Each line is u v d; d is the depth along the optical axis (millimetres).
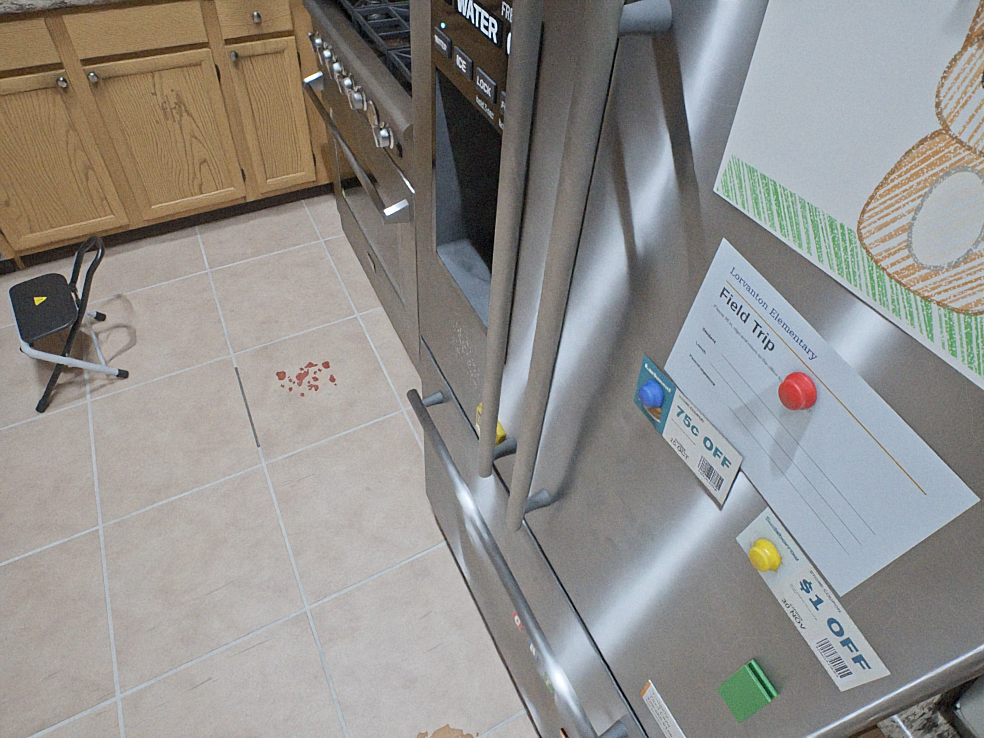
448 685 1472
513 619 1242
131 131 2089
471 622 1576
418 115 886
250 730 1371
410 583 1630
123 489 1731
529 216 670
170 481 1761
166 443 1842
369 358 2134
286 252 2465
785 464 430
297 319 2227
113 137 2064
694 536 562
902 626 377
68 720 1349
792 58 333
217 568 1608
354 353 2143
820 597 435
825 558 420
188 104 2126
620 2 376
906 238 305
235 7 1992
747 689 530
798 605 458
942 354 306
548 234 644
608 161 514
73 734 1331
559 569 912
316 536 1693
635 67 449
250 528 1690
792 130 347
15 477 1723
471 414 1083
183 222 2494
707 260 442
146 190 2248
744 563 506
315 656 1489
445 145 861
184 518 1691
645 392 541
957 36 258
